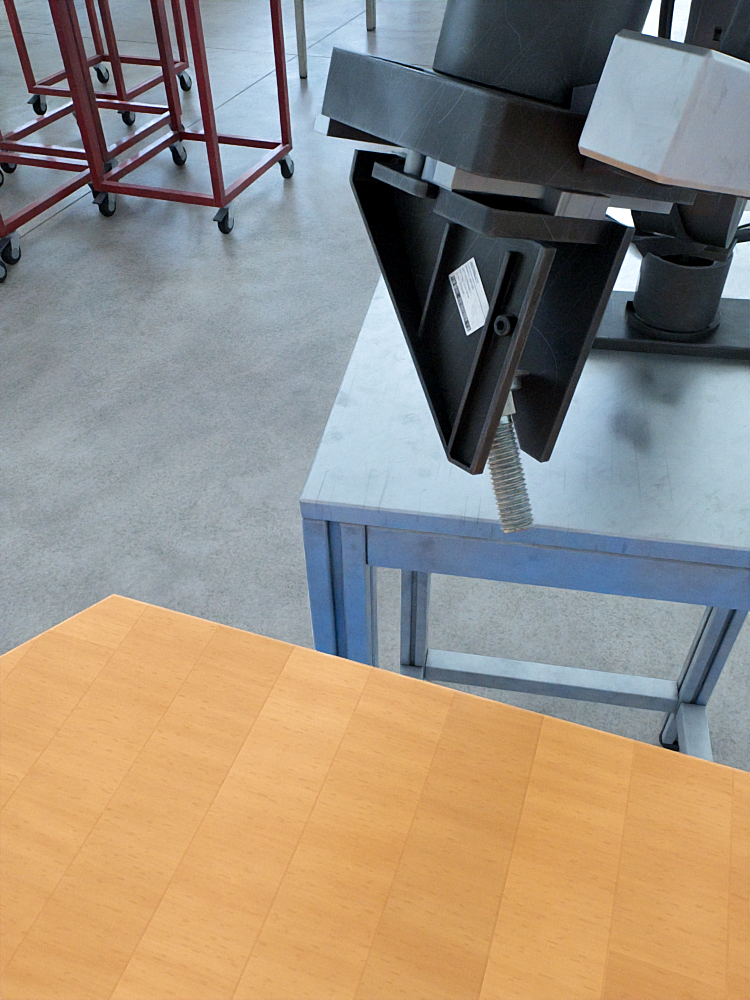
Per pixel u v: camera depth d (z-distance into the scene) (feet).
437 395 0.872
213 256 8.843
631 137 0.566
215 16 17.011
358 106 0.753
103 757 1.212
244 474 6.152
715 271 1.879
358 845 1.109
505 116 0.640
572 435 1.764
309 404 6.803
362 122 0.752
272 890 1.066
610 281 0.824
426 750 1.213
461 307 0.836
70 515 5.845
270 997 0.975
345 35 15.714
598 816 1.134
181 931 1.031
